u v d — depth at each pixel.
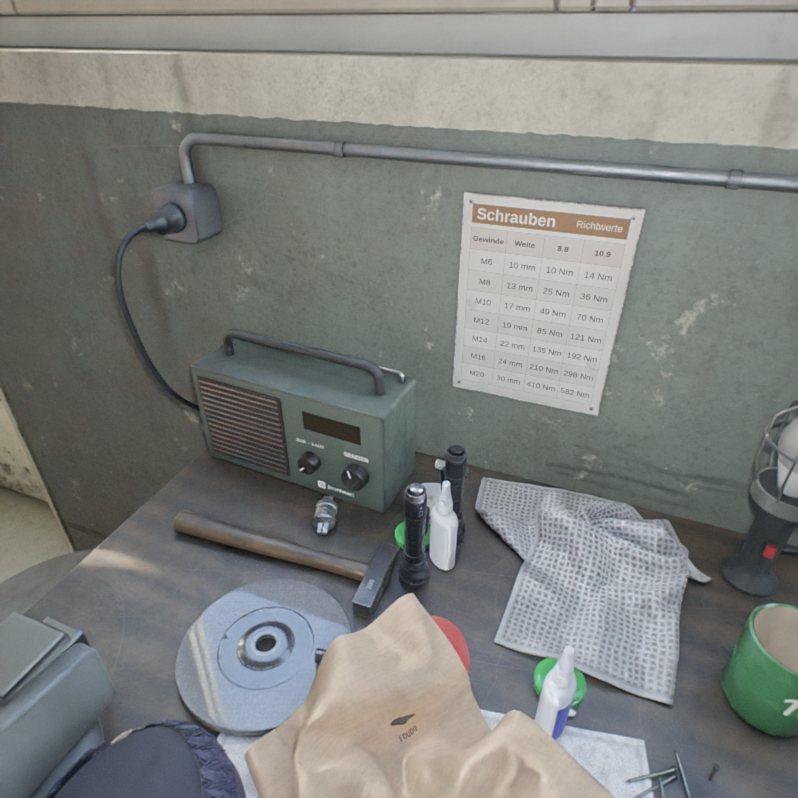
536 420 0.839
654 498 0.831
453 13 0.686
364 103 0.700
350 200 0.772
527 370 0.798
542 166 0.643
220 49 0.816
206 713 0.536
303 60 0.701
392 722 0.516
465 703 0.544
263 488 0.817
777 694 0.503
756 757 0.517
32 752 0.461
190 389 1.097
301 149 0.742
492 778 0.462
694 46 0.616
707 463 0.772
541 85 0.619
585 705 0.557
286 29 0.767
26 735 0.452
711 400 0.726
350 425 0.714
